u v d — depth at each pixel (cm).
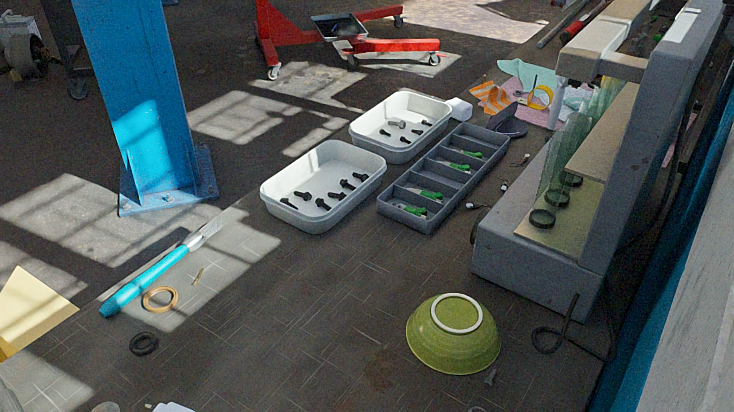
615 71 62.9
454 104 129.9
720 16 74.2
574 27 185.8
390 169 114.8
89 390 73.0
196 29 421.3
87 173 268.0
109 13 200.9
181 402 71.7
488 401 72.2
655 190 109.7
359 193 102.9
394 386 73.9
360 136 116.8
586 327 82.1
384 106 129.0
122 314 83.3
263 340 79.7
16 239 229.6
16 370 75.3
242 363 76.5
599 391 142.0
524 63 169.5
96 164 274.3
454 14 453.0
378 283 88.9
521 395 72.9
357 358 77.4
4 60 372.7
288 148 287.6
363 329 81.4
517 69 165.6
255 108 321.9
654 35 185.0
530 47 180.4
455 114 130.4
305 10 457.6
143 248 225.9
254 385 73.8
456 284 88.8
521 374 75.5
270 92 338.4
